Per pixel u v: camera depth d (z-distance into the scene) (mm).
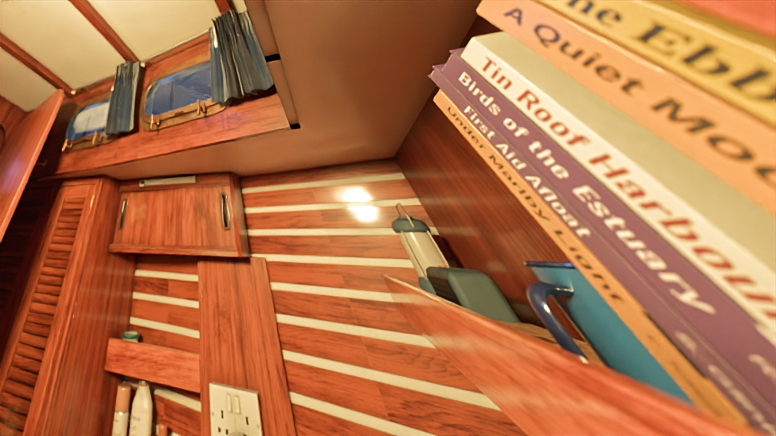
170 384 703
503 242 401
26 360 716
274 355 661
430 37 342
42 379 670
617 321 159
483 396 480
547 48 120
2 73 1292
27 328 773
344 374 586
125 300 940
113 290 905
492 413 464
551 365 137
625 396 101
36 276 864
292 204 850
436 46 356
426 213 658
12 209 720
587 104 119
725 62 74
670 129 89
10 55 1181
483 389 241
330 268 704
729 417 99
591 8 99
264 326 703
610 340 160
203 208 901
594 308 166
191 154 791
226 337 719
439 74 205
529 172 152
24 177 780
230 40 751
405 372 541
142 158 796
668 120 89
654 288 111
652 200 100
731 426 76
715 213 88
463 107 190
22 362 718
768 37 69
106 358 797
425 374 526
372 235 693
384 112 525
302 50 371
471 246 498
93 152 952
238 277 796
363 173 785
